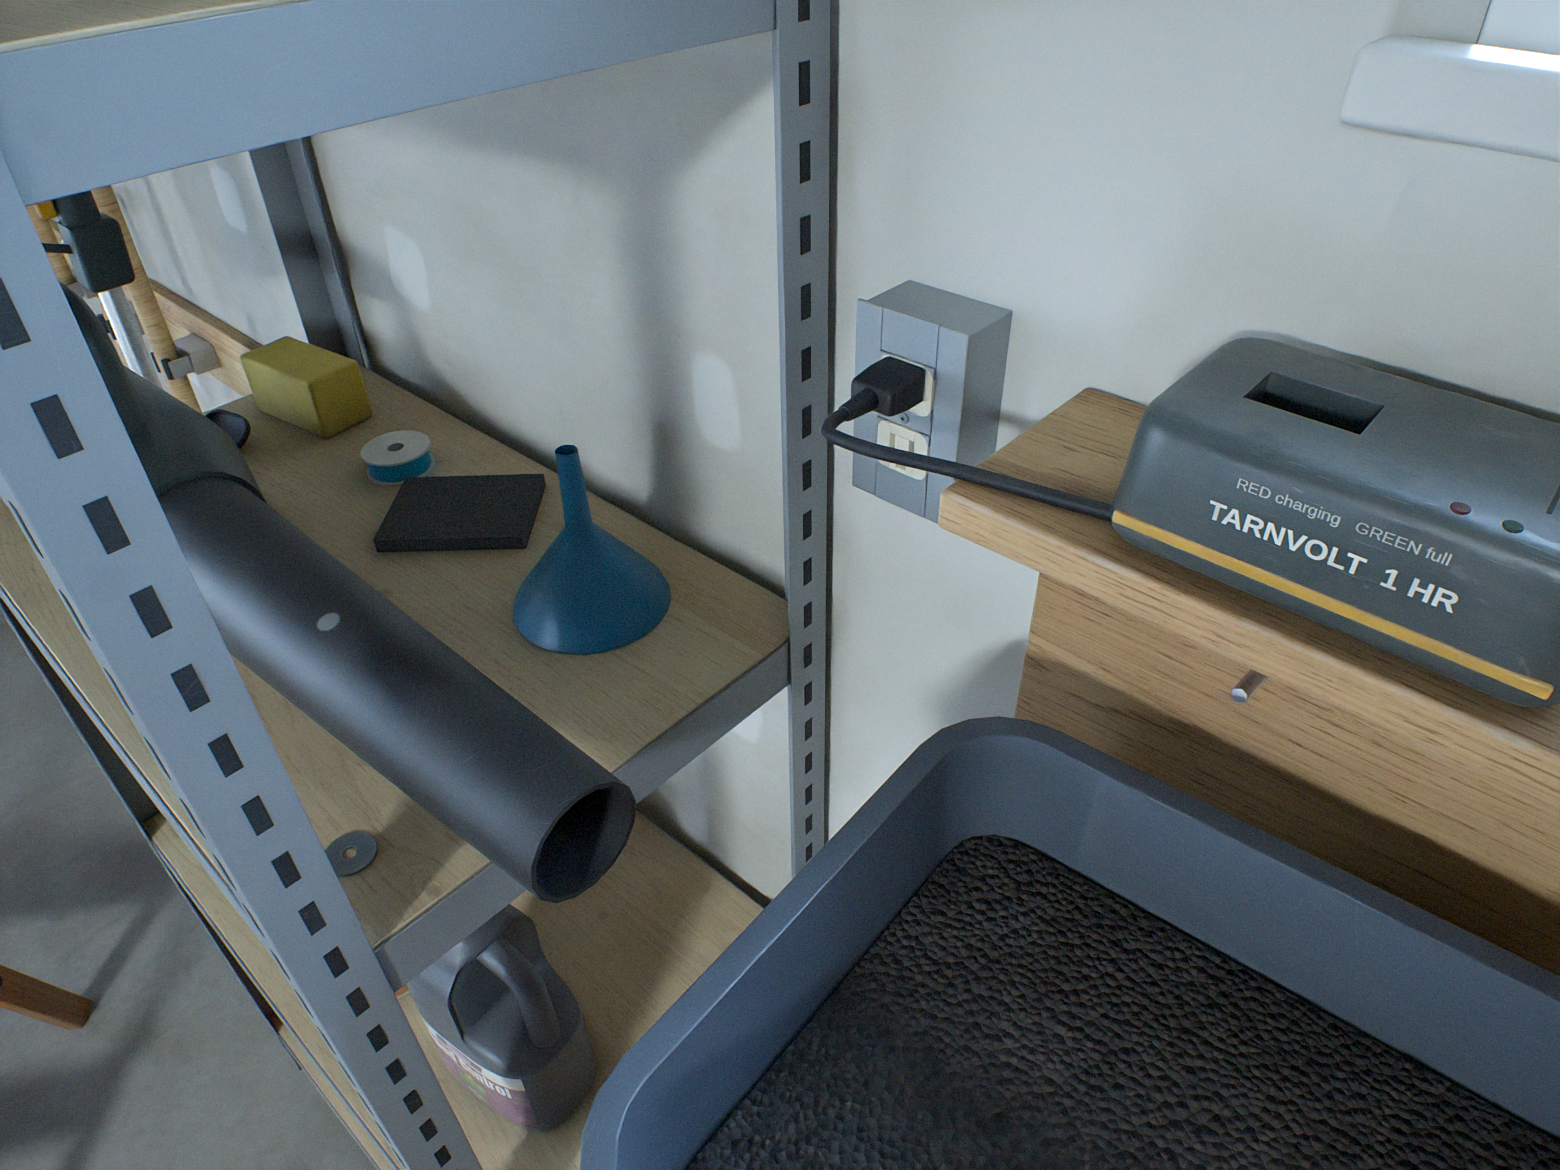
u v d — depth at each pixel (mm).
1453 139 328
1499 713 322
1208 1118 406
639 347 748
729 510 769
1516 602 301
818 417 623
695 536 818
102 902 1656
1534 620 300
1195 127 414
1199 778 551
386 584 769
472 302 882
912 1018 446
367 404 968
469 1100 878
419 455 877
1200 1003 448
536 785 470
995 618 630
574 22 394
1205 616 371
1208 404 363
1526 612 300
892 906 490
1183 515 365
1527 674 308
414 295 949
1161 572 384
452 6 356
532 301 817
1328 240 400
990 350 515
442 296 914
